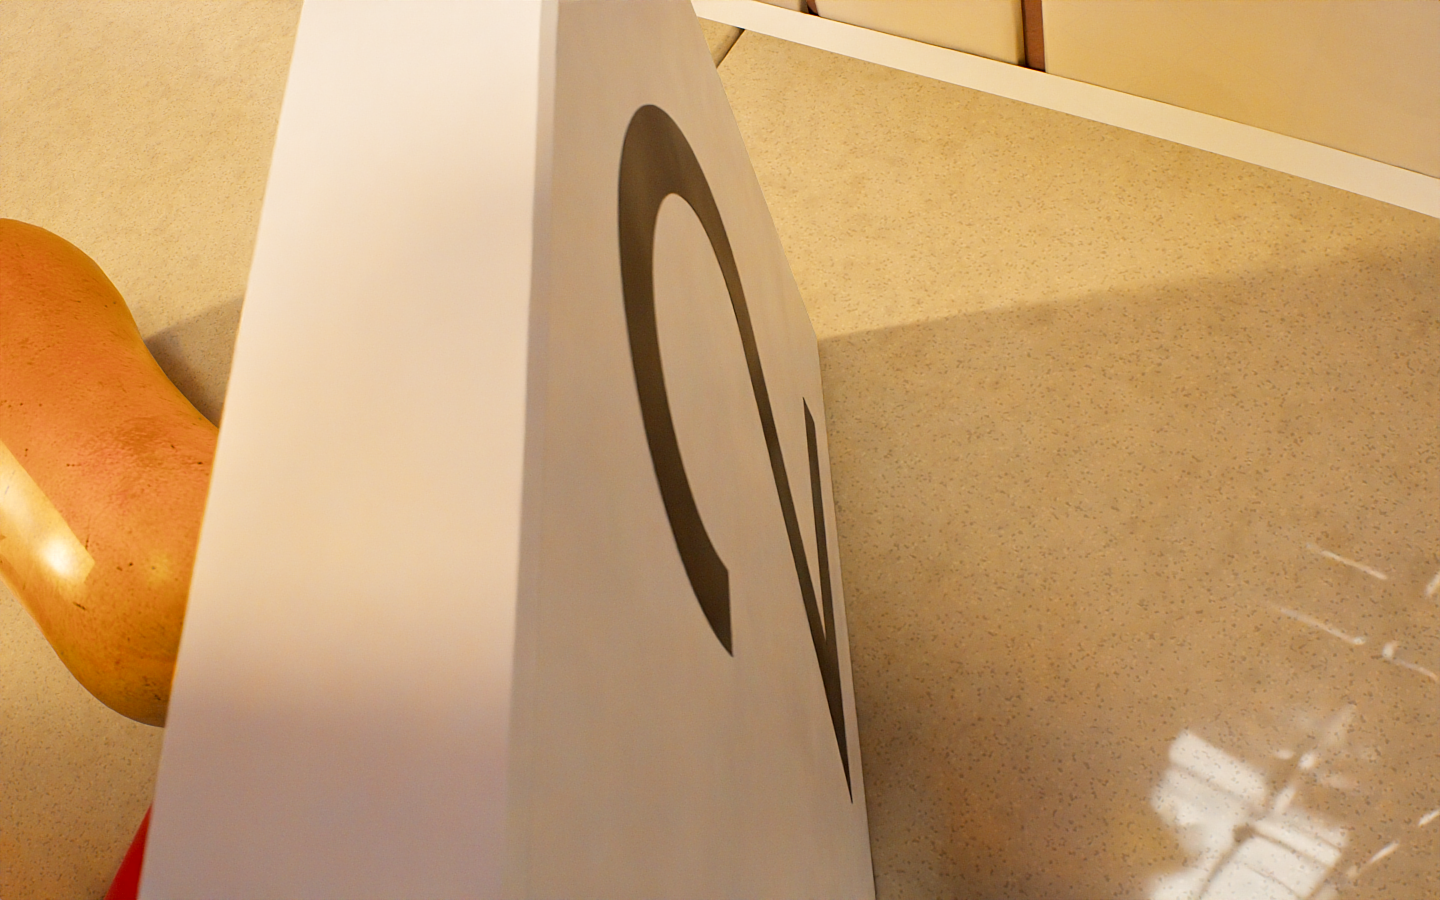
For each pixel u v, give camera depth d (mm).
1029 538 194
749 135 254
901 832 178
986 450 203
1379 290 196
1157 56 213
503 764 63
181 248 291
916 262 226
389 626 69
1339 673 171
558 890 64
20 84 351
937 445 206
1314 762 166
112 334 229
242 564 75
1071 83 231
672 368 109
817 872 135
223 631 73
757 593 129
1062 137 230
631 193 105
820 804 144
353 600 71
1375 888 156
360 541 73
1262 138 213
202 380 267
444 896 61
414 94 92
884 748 184
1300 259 203
